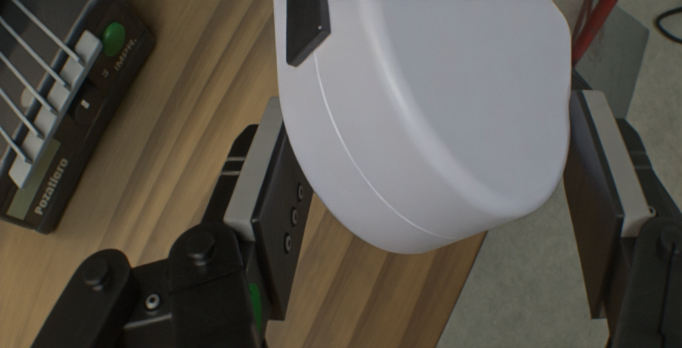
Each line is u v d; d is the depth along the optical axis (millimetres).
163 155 314
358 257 294
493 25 101
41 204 283
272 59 319
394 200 95
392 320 286
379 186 94
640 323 63
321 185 104
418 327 285
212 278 79
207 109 317
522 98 101
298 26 96
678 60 1234
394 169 90
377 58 83
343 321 288
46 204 288
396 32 84
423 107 84
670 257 69
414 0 89
